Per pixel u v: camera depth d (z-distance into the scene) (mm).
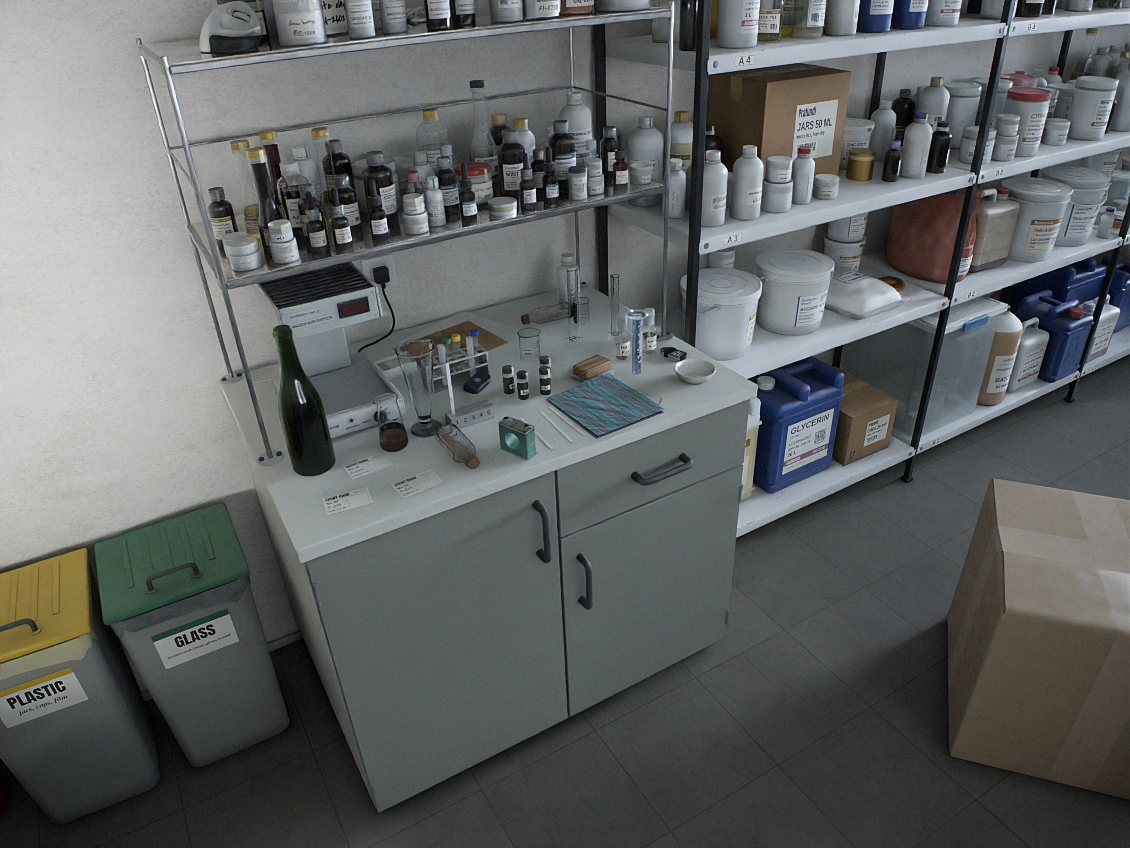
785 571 2571
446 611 1623
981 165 2337
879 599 2446
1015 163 2422
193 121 1659
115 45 1528
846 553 2629
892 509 2811
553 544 1693
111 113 1577
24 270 1621
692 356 1910
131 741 1882
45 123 1527
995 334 2930
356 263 1982
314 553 1386
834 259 2684
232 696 1973
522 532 1631
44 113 1519
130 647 1763
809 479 2732
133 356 1810
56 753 1793
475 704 1800
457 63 1884
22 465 1789
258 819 1908
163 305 1794
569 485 1639
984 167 2389
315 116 1778
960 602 2186
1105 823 1797
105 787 1908
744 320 2188
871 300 2427
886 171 2270
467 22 1476
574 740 2070
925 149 2262
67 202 1607
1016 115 2407
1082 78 2605
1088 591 1720
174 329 1830
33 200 1574
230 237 1496
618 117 2167
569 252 2284
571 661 1906
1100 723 1753
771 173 2037
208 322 1862
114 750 1868
